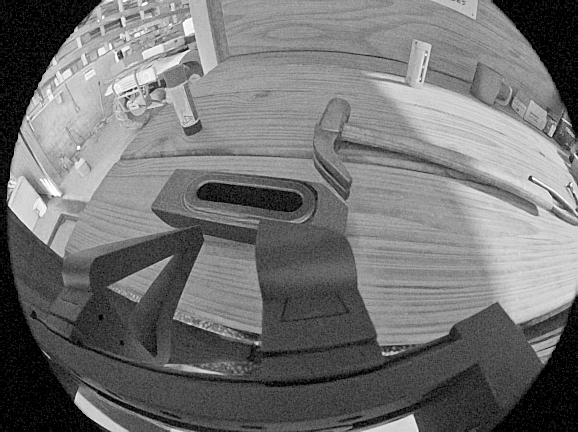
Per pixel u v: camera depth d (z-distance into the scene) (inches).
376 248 5.86
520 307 4.01
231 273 5.61
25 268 2.53
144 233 6.45
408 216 6.42
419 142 7.23
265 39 18.35
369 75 14.09
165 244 3.15
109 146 76.23
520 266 4.84
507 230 5.78
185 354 13.06
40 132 48.35
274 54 18.76
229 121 10.13
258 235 2.41
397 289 5.12
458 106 11.86
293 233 2.25
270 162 8.07
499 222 6.02
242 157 8.35
